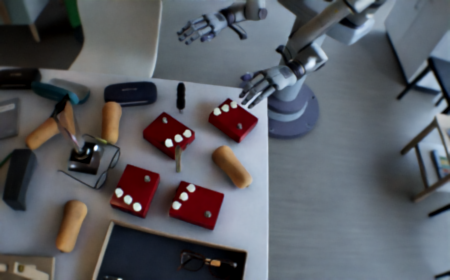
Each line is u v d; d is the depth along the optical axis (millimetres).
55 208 737
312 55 883
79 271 669
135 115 914
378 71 2332
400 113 2125
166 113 886
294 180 1724
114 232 723
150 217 764
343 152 1868
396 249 1578
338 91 2137
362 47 2466
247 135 929
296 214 1620
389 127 2035
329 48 2380
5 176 755
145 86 917
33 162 749
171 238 737
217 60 2127
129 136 875
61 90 811
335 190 1724
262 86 822
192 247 732
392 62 2432
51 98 856
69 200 707
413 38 2125
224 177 849
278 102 1816
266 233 782
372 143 1938
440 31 1800
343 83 2188
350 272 1487
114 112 850
